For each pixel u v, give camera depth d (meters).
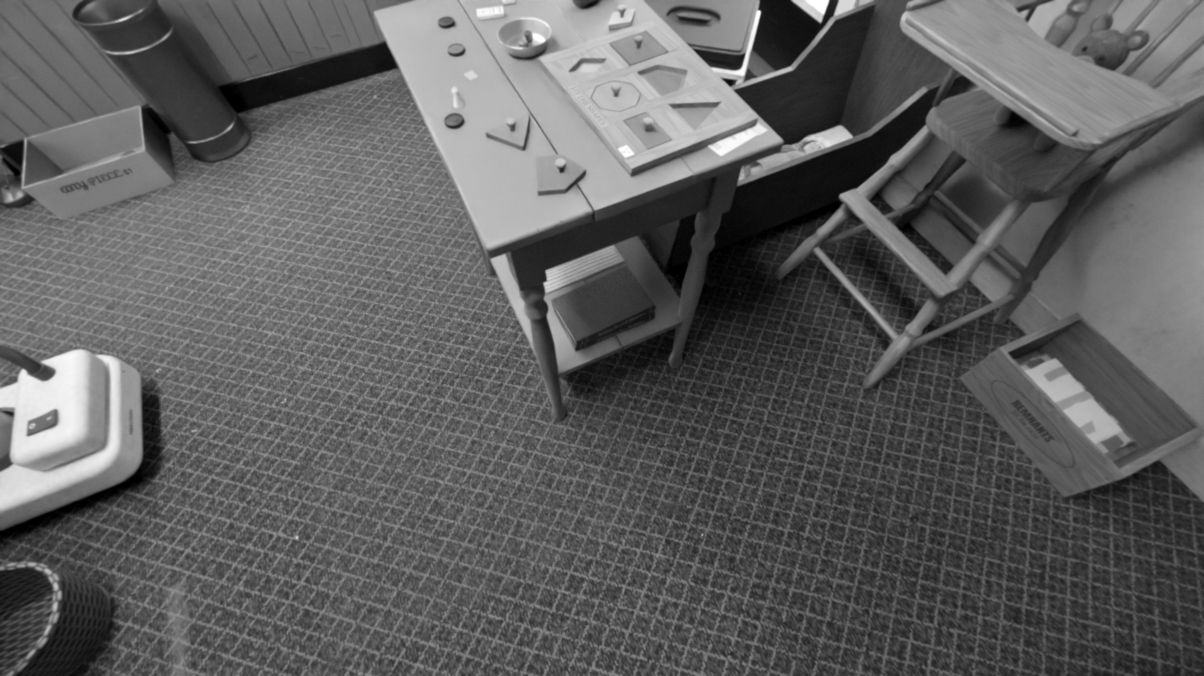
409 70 0.858
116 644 1.101
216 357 1.451
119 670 1.077
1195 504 1.189
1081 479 1.149
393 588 1.142
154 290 1.576
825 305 1.488
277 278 1.587
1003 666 1.042
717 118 0.754
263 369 1.428
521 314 1.210
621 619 1.101
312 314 1.516
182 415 1.365
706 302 1.503
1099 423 1.233
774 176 1.267
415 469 1.276
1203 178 0.993
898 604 1.102
